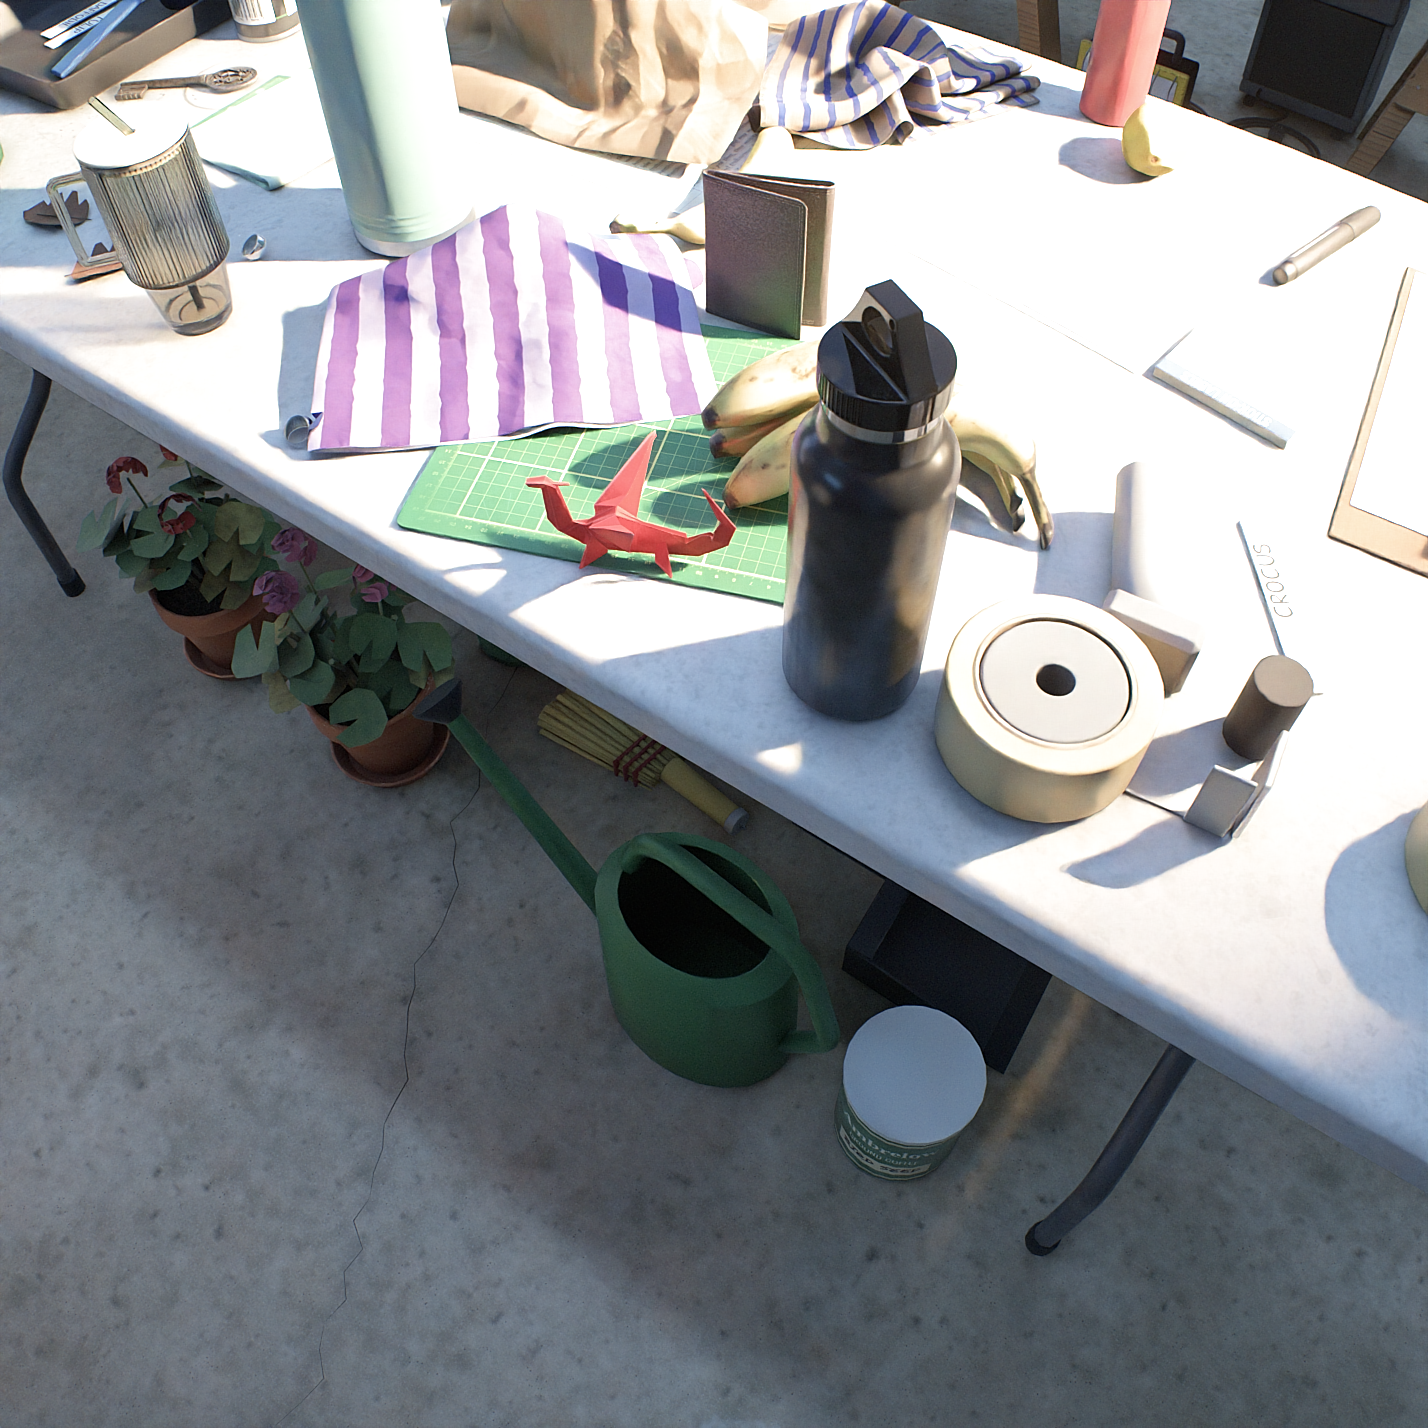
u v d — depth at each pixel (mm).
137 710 1559
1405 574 707
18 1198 1217
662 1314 1166
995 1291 1173
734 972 1360
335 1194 1228
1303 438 770
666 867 1269
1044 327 827
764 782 645
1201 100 2370
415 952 1376
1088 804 604
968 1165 1243
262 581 1225
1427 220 912
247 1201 1222
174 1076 1295
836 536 531
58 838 1456
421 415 774
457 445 763
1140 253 876
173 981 1355
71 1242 1194
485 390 780
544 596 700
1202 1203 1215
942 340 490
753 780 650
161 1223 1208
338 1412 1112
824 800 630
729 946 1376
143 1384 1120
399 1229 1210
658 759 1487
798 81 1006
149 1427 1098
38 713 1558
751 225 758
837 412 488
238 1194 1226
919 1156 1145
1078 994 1343
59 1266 1180
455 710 1216
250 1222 1211
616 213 902
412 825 1465
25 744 1531
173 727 1544
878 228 888
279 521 1735
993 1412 1111
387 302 801
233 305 851
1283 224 902
